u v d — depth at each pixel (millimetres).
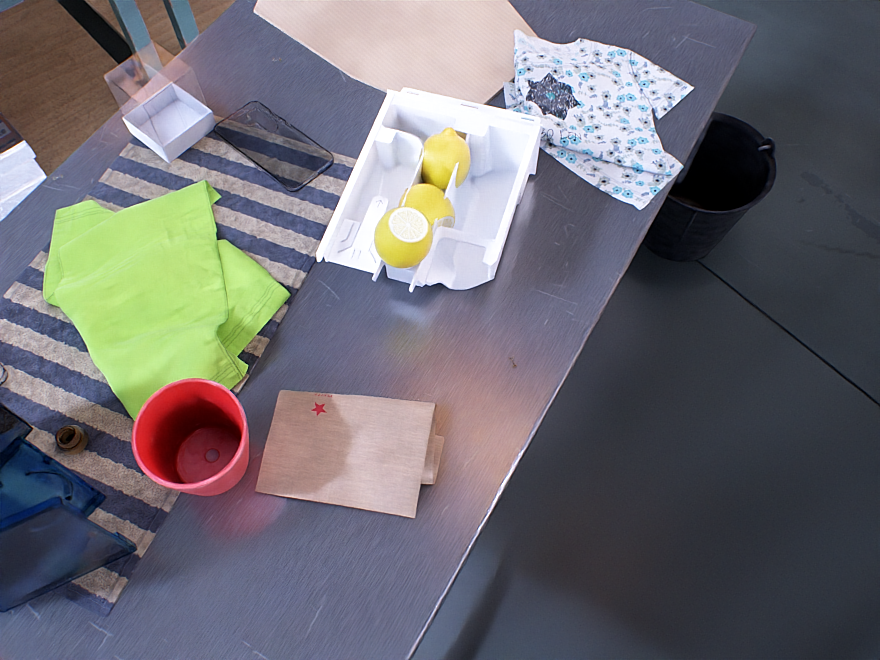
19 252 904
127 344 810
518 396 808
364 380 818
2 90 1906
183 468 759
